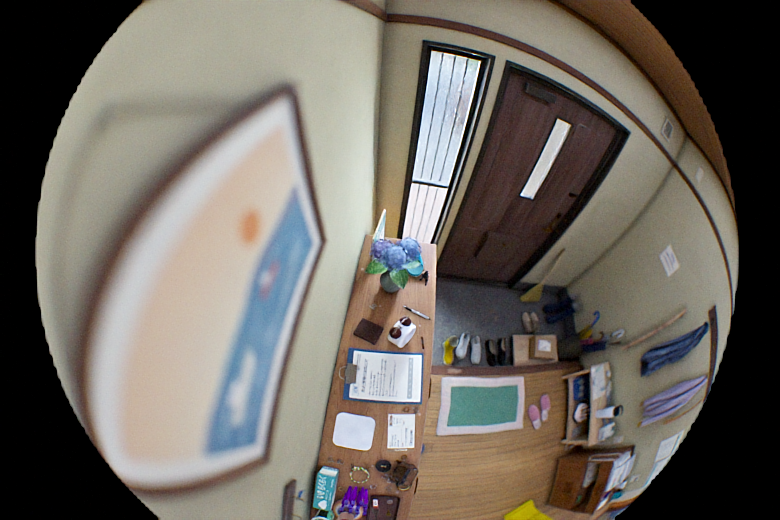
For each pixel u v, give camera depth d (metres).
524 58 0.615
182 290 0.129
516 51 0.600
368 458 0.604
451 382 1.535
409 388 0.791
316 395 0.582
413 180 1.442
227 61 0.112
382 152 1.227
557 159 1.066
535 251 1.814
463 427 1.305
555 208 1.374
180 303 0.126
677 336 0.441
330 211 0.553
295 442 0.389
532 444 1.134
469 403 1.428
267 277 0.279
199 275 0.150
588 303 1.675
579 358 1.584
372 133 0.934
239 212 0.200
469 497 0.893
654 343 0.682
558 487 0.679
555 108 0.813
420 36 0.655
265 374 0.274
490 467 1.062
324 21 0.228
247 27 0.106
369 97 0.717
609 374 1.052
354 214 0.864
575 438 0.986
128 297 0.072
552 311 2.094
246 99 0.164
